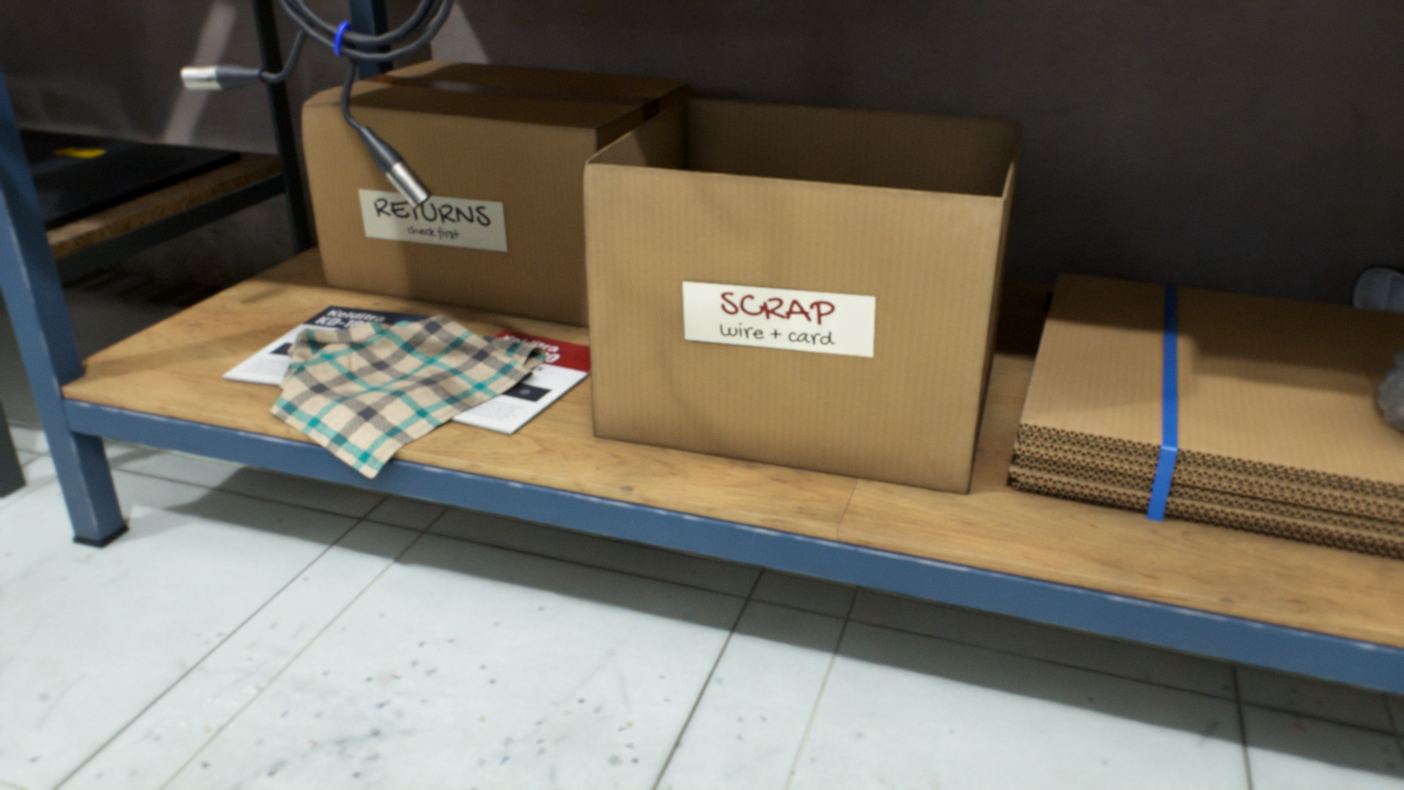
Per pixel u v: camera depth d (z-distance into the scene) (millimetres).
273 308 1446
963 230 934
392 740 1043
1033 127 1507
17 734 1051
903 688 1110
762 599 1238
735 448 1091
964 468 1026
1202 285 1522
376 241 1454
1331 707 1091
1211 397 1062
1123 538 976
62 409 1243
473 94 1457
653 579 1271
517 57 1706
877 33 1521
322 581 1266
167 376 1262
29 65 2018
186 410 1188
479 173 1356
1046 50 1462
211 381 1251
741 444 1087
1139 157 1480
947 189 1224
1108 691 1108
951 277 954
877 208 947
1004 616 1214
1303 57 1373
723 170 1292
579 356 1304
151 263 2124
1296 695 1105
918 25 1500
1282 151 1423
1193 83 1423
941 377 995
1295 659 892
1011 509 1018
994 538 975
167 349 1328
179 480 1464
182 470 1487
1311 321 1229
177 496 1428
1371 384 1088
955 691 1106
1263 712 1083
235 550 1320
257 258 2036
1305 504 954
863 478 1063
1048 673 1131
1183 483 984
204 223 1683
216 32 1862
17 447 1542
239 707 1083
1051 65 1468
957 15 1479
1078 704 1091
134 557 1307
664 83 1523
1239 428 1005
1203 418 1022
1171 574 929
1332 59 1364
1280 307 1265
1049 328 1211
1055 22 1445
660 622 1201
